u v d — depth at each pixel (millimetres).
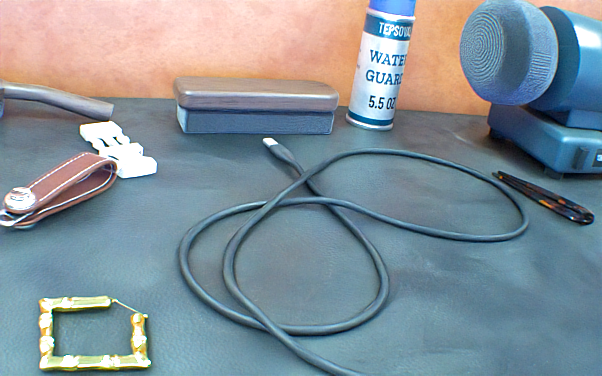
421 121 675
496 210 482
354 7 635
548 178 575
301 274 354
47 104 550
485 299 356
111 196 405
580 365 301
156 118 555
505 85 530
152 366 263
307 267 362
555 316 346
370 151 552
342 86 676
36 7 531
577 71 530
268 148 528
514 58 512
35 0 528
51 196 355
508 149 637
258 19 610
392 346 304
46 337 255
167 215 393
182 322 297
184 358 272
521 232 444
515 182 537
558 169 564
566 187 560
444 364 294
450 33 685
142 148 468
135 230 370
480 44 544
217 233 383
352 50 658
